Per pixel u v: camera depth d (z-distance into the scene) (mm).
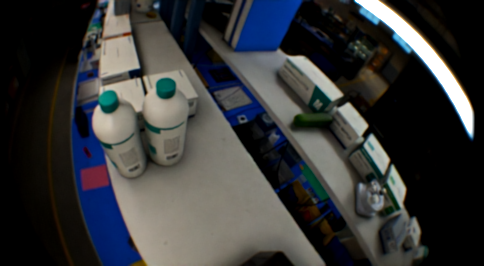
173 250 277
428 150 1352
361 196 394
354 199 413
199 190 383
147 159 387
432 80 2375
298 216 680
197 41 849
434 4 1618
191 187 382
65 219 964
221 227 342
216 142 481
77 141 815
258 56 738
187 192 371
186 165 412
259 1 545
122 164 285
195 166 418
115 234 611
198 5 662
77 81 1074
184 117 296
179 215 332
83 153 794
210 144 471
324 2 11680
